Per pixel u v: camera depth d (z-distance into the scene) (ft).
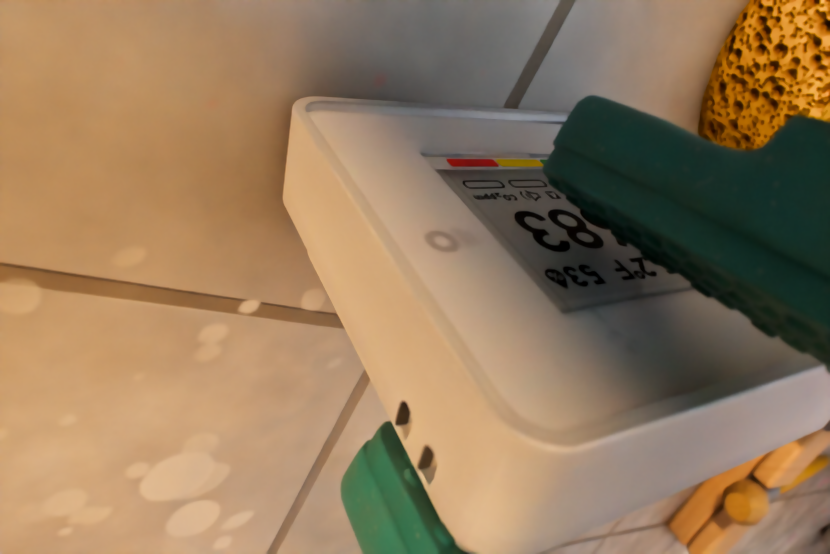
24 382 0.330
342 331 0.427
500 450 0.166
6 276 0.294
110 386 0.358
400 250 0.218
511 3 0.346
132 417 0.379
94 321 0.330
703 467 0.225
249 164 0.323
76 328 0.327
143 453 0.400
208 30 0.277
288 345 0.410
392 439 0.260
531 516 0.174
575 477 0.171
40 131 0.267
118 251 0.315
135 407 0.376
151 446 0.400
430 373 0.193
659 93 0.451
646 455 0.189
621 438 0.171
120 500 0.414
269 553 0.537
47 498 0.382
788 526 1.775
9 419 0.338
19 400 0.334
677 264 0.209
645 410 0.182
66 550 0.415
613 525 0.969
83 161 0.282
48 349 0.326
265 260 0.362
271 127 0.318
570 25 0.376
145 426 0.388
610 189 0.208
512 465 0.166
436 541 0.212
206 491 0.451
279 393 0.431
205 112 0.297
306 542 0.557
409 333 0.204
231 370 0.397
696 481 0.231
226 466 0.447
